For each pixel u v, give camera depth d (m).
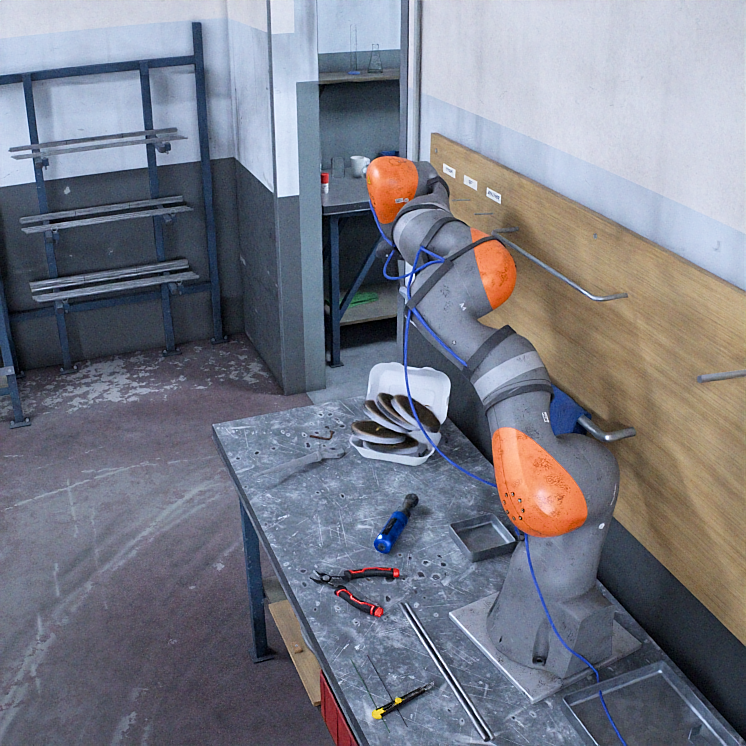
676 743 1.576
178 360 4.847
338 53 4.621
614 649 1.781
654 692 1.688
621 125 1.672
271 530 2.159
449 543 2.113
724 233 1.468
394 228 1.901
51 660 2.917
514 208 2.072
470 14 2.121
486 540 2.115
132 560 3.384
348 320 4.749
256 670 2.898
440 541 2.120
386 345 4.994
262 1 3.719
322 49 4.581
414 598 1.947
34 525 3.567
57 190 4.409
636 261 1.681
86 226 4.547
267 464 2.409
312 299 4.312
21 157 3.969
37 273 4.558
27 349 4.717
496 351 1.665
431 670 1.761
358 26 4.592
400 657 1.793
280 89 3.800
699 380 1.363
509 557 2.066
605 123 1.717
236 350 4.948
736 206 1.428
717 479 1.568
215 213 4.774
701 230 1.521
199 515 3.637
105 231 4.596
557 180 1.917
